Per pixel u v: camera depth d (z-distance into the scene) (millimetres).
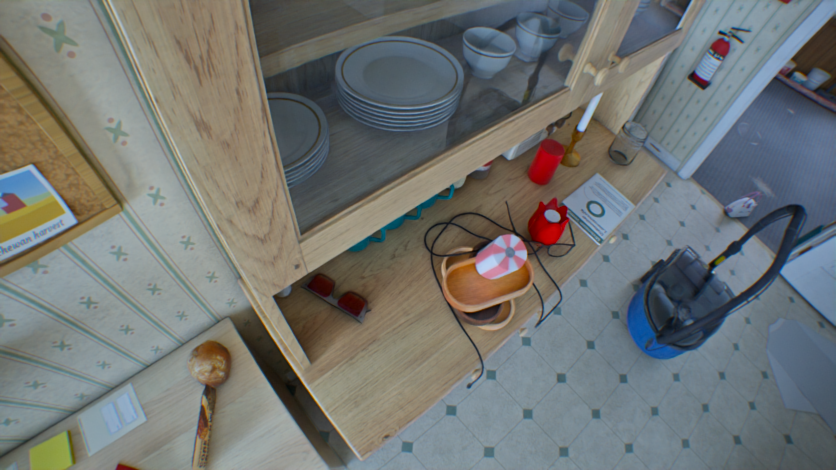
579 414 1480
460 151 454
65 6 284
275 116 472
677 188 2325
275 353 1189
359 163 487
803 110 3372
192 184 252
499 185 998
